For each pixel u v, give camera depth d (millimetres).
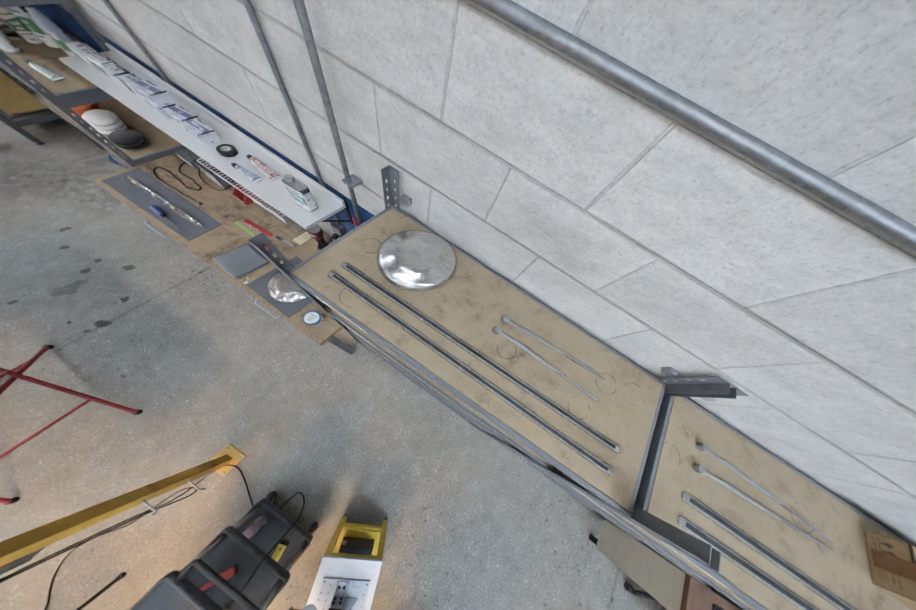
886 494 677
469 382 675
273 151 1146
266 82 785
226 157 1056
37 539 793
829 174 310
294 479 1712
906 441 527
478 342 731
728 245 430
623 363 810
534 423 665
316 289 695
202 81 1008
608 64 328
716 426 783
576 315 829
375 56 519
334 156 897
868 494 716
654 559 1528
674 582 1389
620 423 718
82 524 902
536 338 762
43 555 1354
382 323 694
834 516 736
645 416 744
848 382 498
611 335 808
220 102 1062
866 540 722
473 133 531
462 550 1742
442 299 767
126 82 1047
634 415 738
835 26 239
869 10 226
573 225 569
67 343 1765
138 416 1679
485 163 572
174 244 2224
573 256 640
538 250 693
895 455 568
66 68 1267
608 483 640
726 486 690
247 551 1200
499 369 701
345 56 558
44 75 1219
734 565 620
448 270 778
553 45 343
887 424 521
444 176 674
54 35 1204
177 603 897
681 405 788
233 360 1938
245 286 1363
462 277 819
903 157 273
